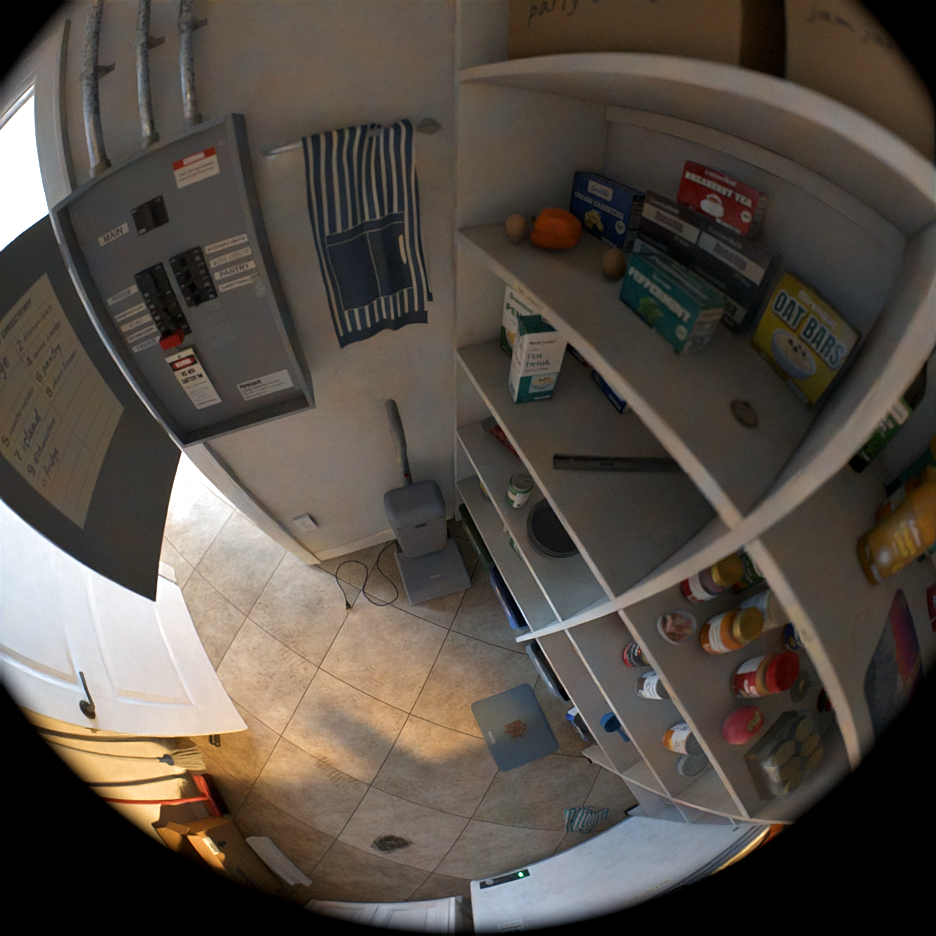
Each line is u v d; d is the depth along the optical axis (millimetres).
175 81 253
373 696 1015
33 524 144
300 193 511
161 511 467
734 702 255
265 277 483
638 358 371
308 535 1284
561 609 700
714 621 354
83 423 300
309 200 458
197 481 1707
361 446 1040
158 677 551
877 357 124
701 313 331
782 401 322
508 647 1210
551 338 627
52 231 201
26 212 1307
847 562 154
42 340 213
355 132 420
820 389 287
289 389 692
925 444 137
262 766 613
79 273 287
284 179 480
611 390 740
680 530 519
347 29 331
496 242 600
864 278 228
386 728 904
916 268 74
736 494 238
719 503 246
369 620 1282
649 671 545
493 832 479
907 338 70
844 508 199
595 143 615
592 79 268
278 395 688
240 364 597
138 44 136
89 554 240
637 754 533
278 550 1482
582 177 623
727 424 298
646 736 414
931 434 126
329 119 441
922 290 54
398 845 391
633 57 175
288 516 1135
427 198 622
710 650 331
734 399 325
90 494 285
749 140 312
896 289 142
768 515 196
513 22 321
